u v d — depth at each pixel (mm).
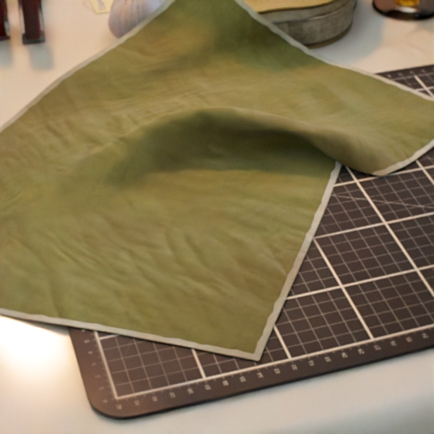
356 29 949
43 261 700
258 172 772
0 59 923
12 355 639
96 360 629
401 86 862
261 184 760
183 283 680
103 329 648
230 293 671
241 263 694
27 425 595
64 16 983
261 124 773
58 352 640
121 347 638
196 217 732
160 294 672
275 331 646
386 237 713
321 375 620
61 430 592
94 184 752
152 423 595
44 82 889
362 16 969
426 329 643
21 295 677
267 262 694
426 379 616
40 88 881
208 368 623
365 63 901
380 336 640
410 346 632
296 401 606
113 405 601
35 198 753
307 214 732
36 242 716
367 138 790
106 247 709
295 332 645
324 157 785
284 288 674
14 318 664
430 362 626
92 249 708
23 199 755
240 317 654
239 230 720
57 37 951
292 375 617
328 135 769
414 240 710
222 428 591
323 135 768
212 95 857
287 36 906
